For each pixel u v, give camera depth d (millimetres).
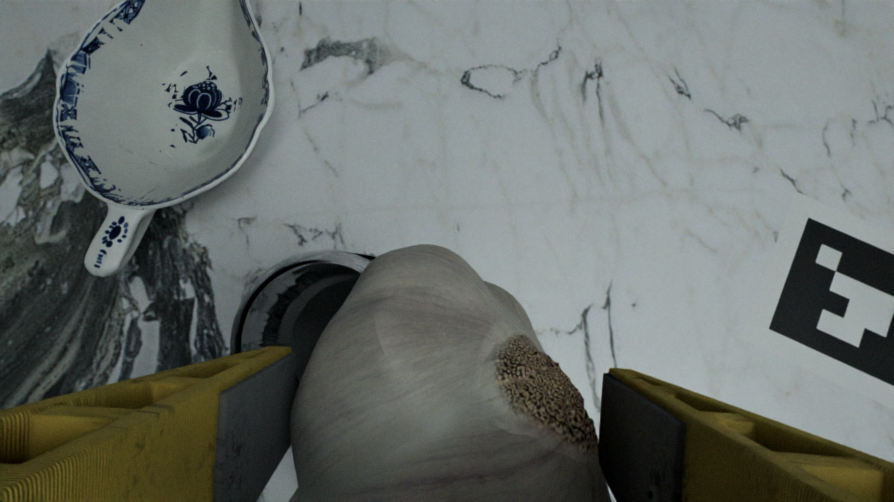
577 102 341
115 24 299
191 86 327
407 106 338
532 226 325
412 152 332
